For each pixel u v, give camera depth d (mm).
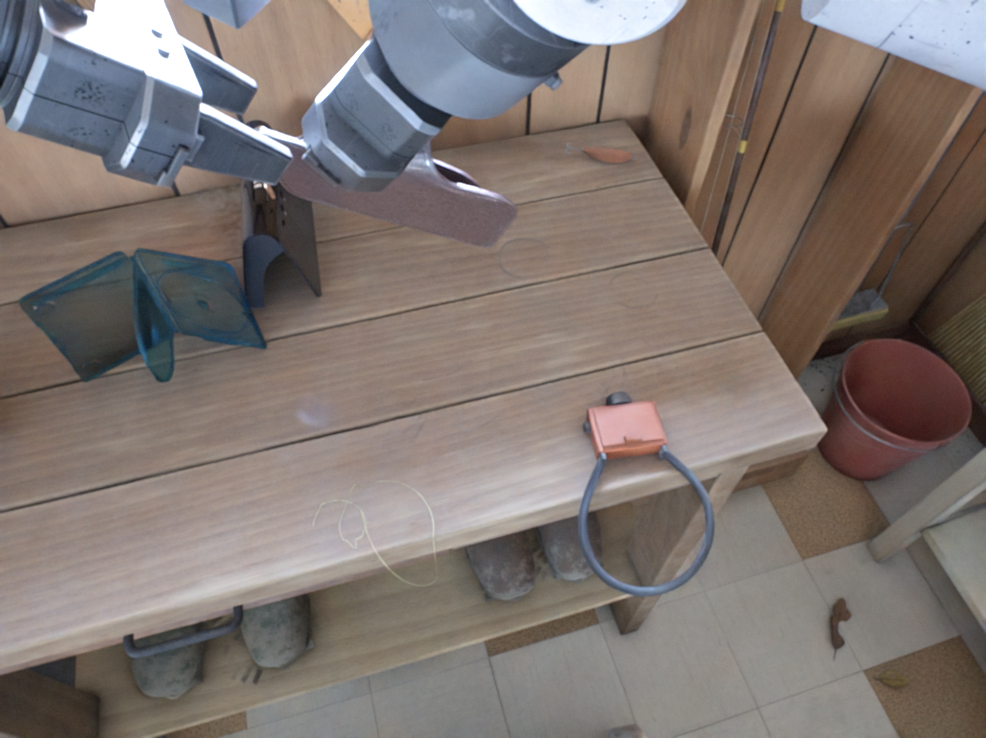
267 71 761
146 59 301
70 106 290
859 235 1147
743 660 1315
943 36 219
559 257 794
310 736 1231
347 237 813
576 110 923
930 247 1468
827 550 1444
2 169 761
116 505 610
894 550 1374
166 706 1021
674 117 878
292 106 803
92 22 295
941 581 1408
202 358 705
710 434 660
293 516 607
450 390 687
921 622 1359
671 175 922
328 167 355
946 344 1544
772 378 699
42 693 882
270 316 738
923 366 1475
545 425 664
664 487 660
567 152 895
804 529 1471
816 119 1063
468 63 280
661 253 800
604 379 696
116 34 302
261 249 675
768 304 1464
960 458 1575
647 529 1044
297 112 810
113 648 1068
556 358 711
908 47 230
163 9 346
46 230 811
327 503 614
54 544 588
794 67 968
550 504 617
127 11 320
